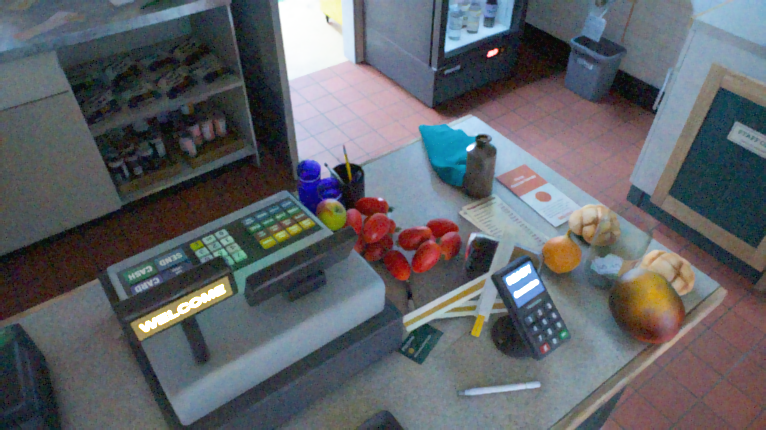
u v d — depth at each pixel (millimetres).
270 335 865
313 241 1032
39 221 2281
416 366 1033
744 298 2289
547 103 3303
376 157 1472
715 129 2158
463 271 1197
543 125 3142
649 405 1949
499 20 3331
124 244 2459
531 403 983
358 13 3399
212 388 822
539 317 991
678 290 1133
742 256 2281
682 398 1970
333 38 3848
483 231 1277
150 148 2553
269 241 1033
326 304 908
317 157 2912
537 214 1325
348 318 939
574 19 3414
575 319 1112
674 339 1093
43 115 2054
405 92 3369
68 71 2532
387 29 3232
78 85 2378
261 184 2755
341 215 1148
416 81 3211
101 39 2572
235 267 991
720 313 2234
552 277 1188
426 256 1118
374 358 1016
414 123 3141
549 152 2967
